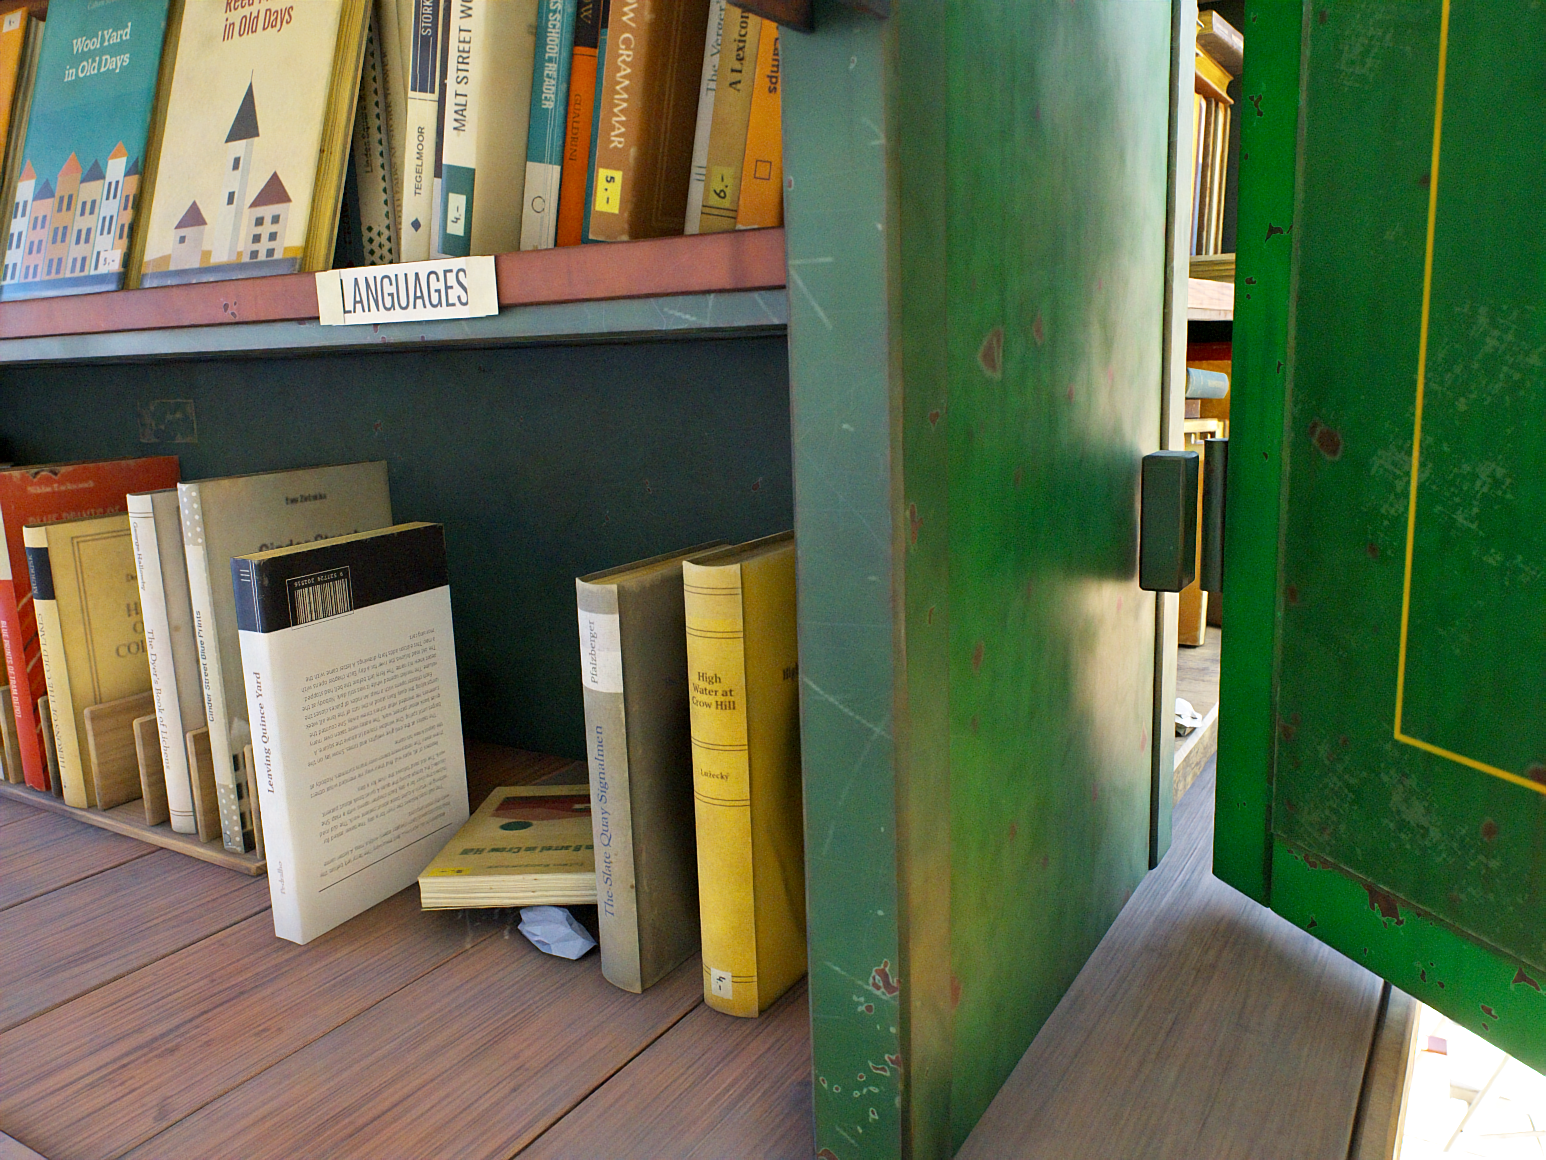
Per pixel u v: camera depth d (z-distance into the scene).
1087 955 0.598
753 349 0.775
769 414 0.778
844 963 0.410
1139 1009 0.556
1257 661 0.604
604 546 0.871
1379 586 0.528
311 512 0.773
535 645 0.926
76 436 1.213
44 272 0.774
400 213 0.708
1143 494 0.606
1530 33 0.437
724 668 0.527
